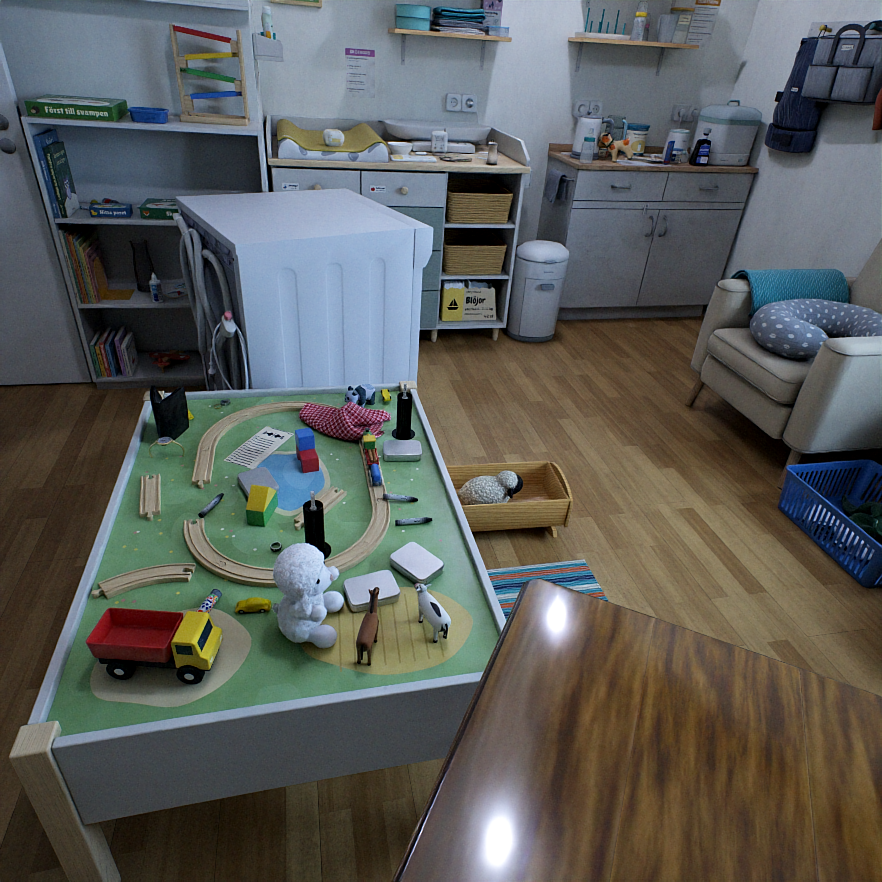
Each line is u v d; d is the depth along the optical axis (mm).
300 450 1554
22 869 1213
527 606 818
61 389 2738
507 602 1840
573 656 756
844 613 1902
